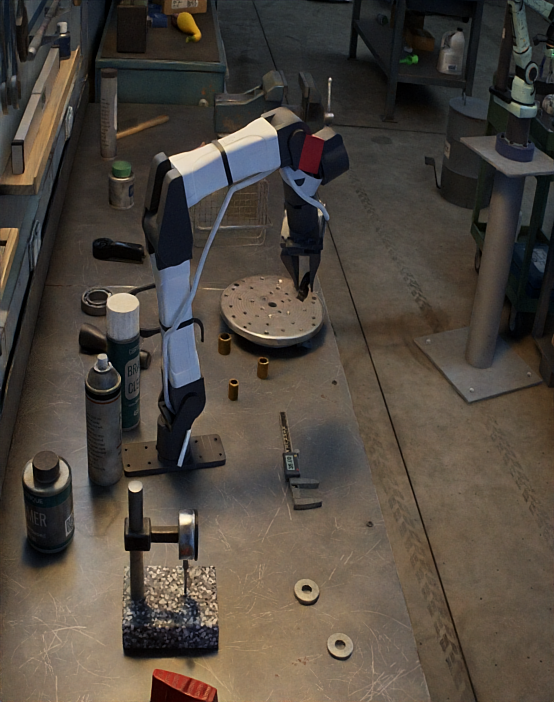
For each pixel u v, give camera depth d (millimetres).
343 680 1231
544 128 3515
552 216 5171
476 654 2506
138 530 1199
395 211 4937
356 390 3517
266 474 1573
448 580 2739
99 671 1197
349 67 7184
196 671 1219
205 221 2279
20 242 1768
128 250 2130
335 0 9282
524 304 3828
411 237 4690
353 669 1248
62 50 2087
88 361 1790
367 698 1209
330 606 1342
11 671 1174
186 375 1480
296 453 1602
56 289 2003
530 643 2550
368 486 1574
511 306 3956
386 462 3179
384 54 6419
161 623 1227
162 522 1449
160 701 1150
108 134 2590
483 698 2379
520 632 2583
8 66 1535
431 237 4719
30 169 1551
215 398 1736
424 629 2570
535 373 3724
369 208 4929
